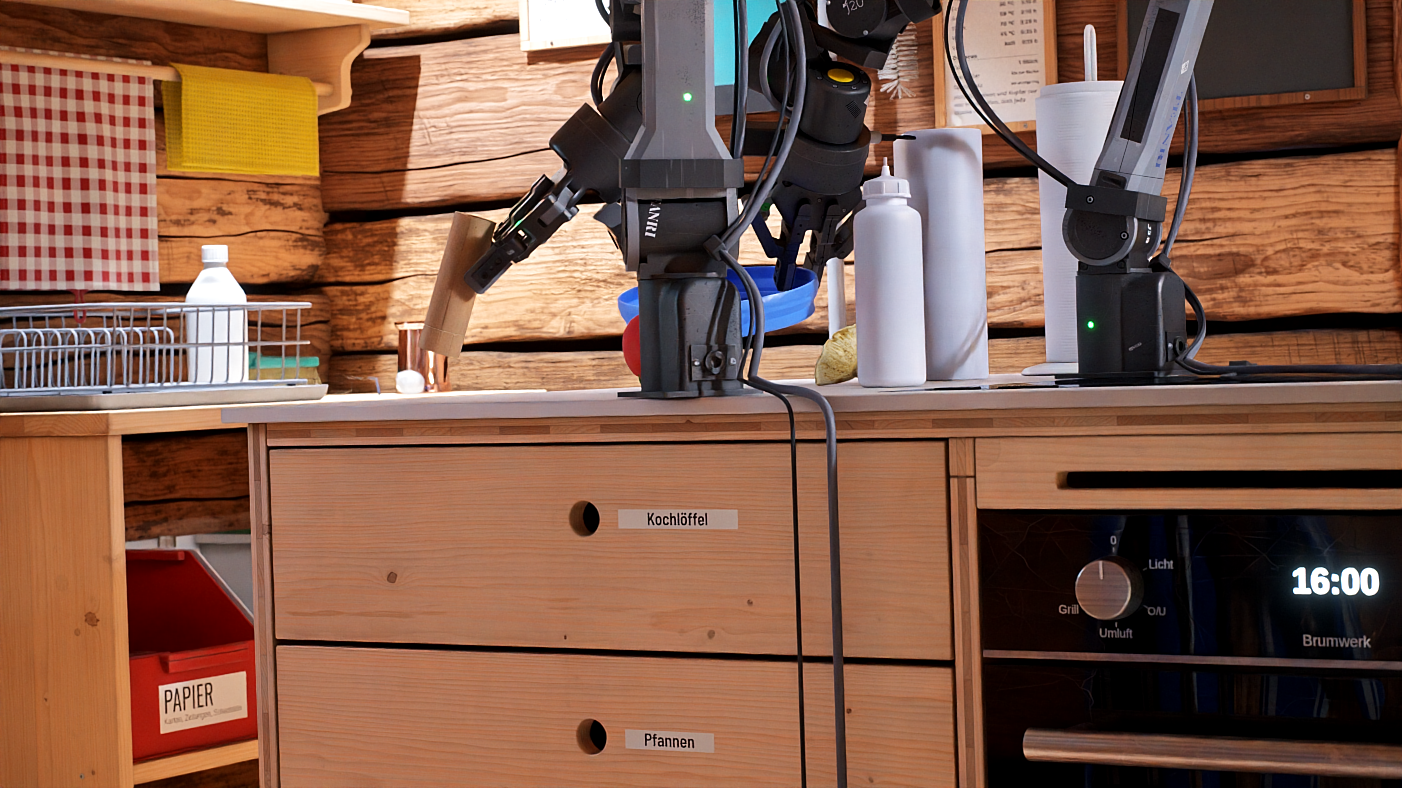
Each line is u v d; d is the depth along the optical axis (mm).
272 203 4263
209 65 4139
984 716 1922
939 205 2519
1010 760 1908
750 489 2006
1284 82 3560
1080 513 1887
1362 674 1829
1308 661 1799
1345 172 3537
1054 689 1890
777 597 1997
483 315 4217
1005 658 1953
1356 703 1784
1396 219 3505
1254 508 1816
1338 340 3551
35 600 3417
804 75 2072
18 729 3437
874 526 1956
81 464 3372
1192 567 1838
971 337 2524
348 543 2192
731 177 2042
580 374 4128
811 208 2499
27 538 3421
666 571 2044
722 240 2033
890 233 2192
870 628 1960
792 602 1991
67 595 3390
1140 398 1837
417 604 2160
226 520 4149
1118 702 1867
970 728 1923
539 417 2081
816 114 2442
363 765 2191
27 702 3428
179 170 3937
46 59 3681
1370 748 1722
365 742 2189
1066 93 2625
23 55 3646
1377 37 3511
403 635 2167
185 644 3689
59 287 3705
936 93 3802
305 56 4219
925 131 2522
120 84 3808
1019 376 2654
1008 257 3770
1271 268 3588
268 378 4134
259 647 2241
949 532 1930
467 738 2139
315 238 4352
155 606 3714
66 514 3387
